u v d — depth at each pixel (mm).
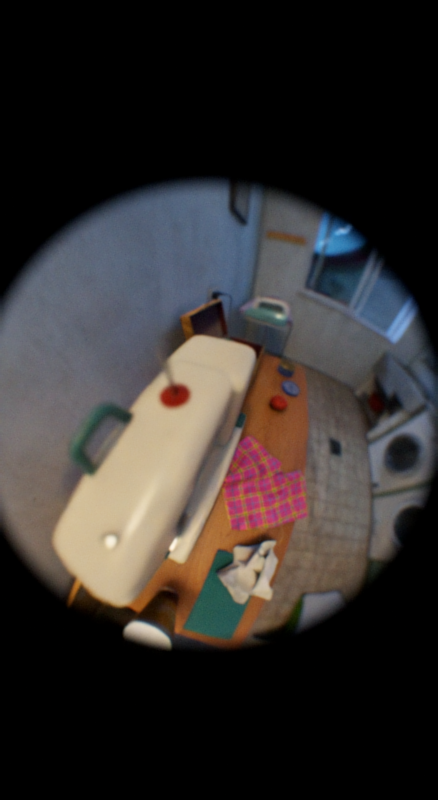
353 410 1397
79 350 191
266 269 1096
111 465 94
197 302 495
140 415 121
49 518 169
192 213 192
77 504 73
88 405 254
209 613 146
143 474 92
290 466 364
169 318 397
